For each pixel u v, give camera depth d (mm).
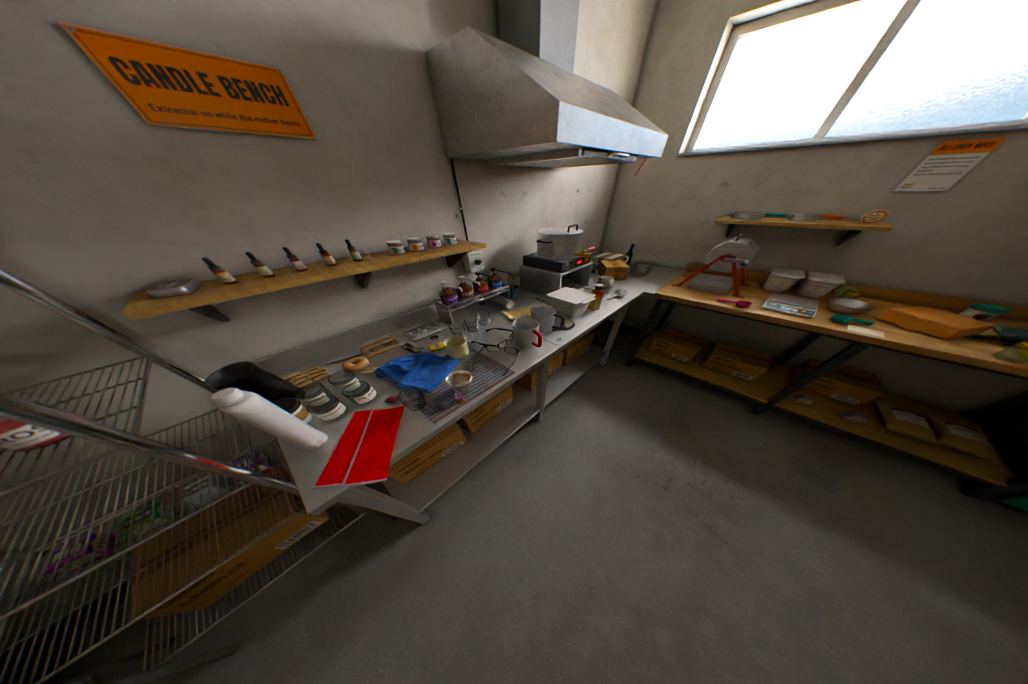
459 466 1150
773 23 1099
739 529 1070
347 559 1010
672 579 939
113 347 610
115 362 624
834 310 1204
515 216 1295
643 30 1237
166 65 473
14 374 536
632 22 1167
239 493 832
